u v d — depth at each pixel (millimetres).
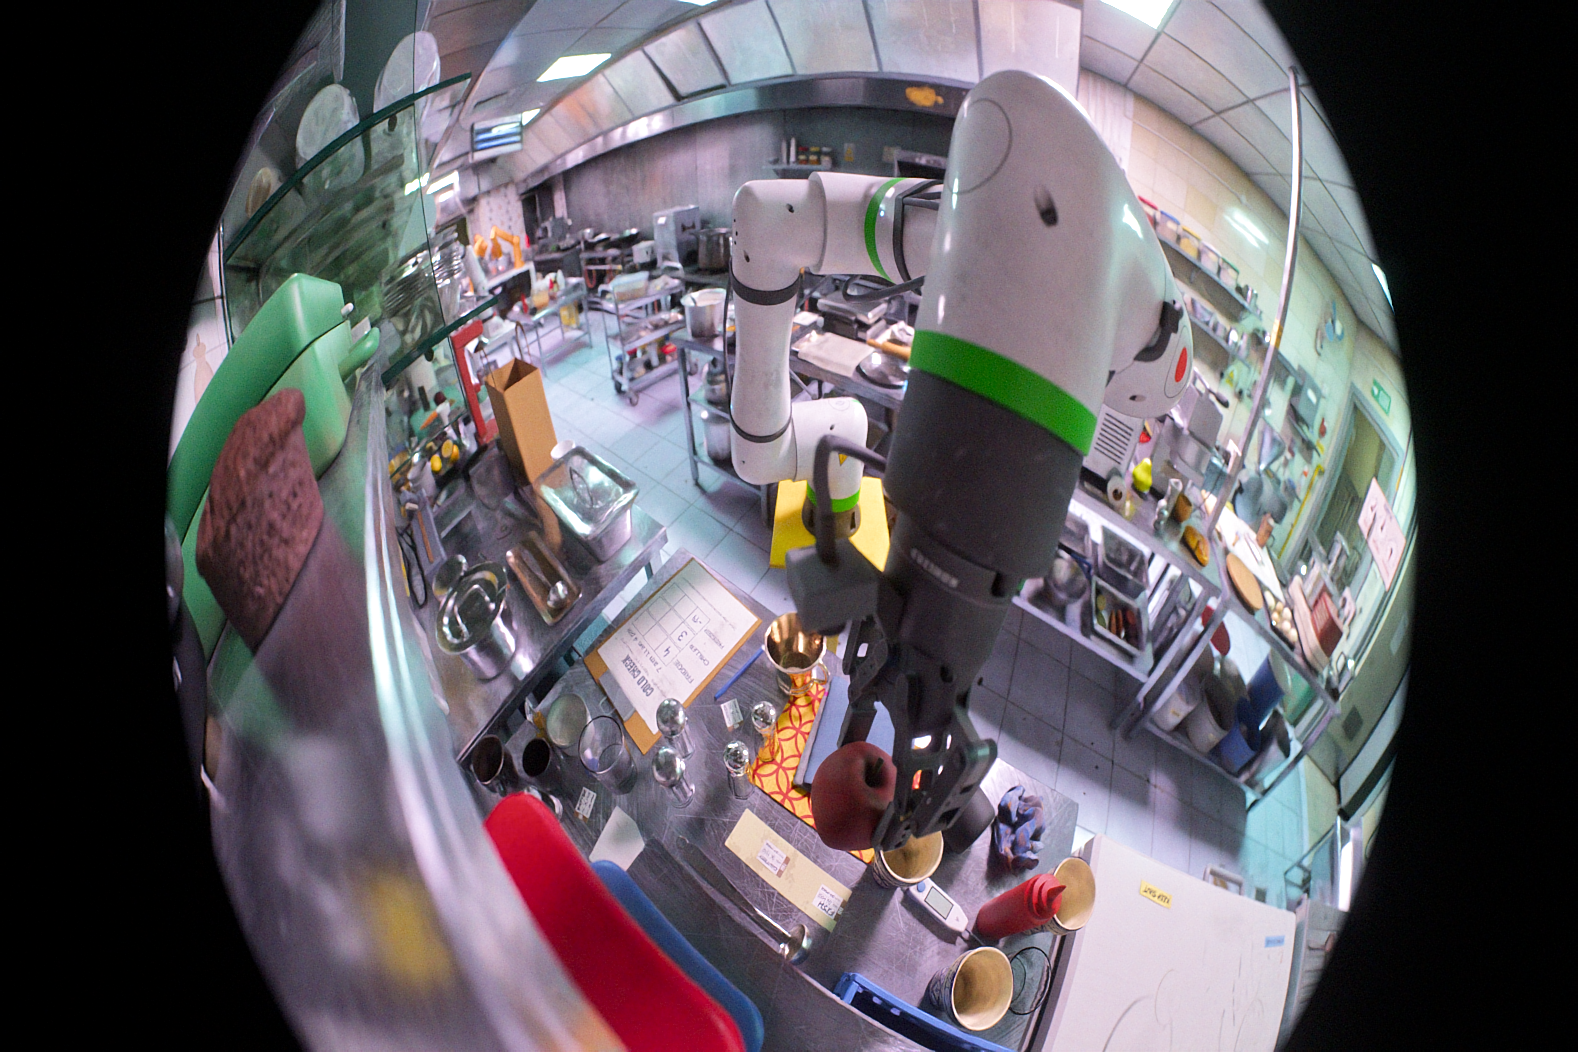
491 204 4627
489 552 876
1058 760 1373
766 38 1940
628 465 2658
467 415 1380
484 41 972
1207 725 1019
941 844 413
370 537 70
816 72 2085
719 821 558
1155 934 326
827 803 238
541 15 1073
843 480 863
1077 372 122
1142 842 1042
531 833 107
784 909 478
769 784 596
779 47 1988
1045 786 562
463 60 1003
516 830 106
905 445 175
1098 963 342
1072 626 1373
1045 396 127
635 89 2667
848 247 476
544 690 1069
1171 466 1040
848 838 229
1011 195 115
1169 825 1038
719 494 2452
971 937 429
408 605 87
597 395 3388
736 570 2068
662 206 4296
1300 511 1226
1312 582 534
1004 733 1486
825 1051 161
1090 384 125
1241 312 1301
